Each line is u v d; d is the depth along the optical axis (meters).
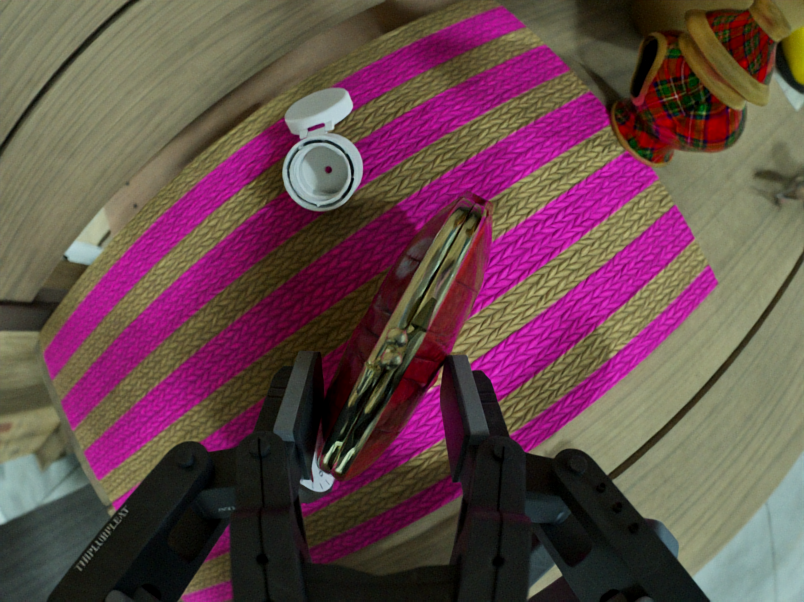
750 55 0.079
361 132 0.191
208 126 0.351
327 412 0.107
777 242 0.177
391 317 0.092
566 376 0.180
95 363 0.195
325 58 0.348
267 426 0.089
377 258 0.188
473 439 0.087
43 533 0.207
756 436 0.172
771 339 0.175
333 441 0.095
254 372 0.188
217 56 0.150
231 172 0.195
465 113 0.189
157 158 0.354
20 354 0.204
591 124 0.185
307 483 0.147
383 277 0.187
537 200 0.185
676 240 0.179
